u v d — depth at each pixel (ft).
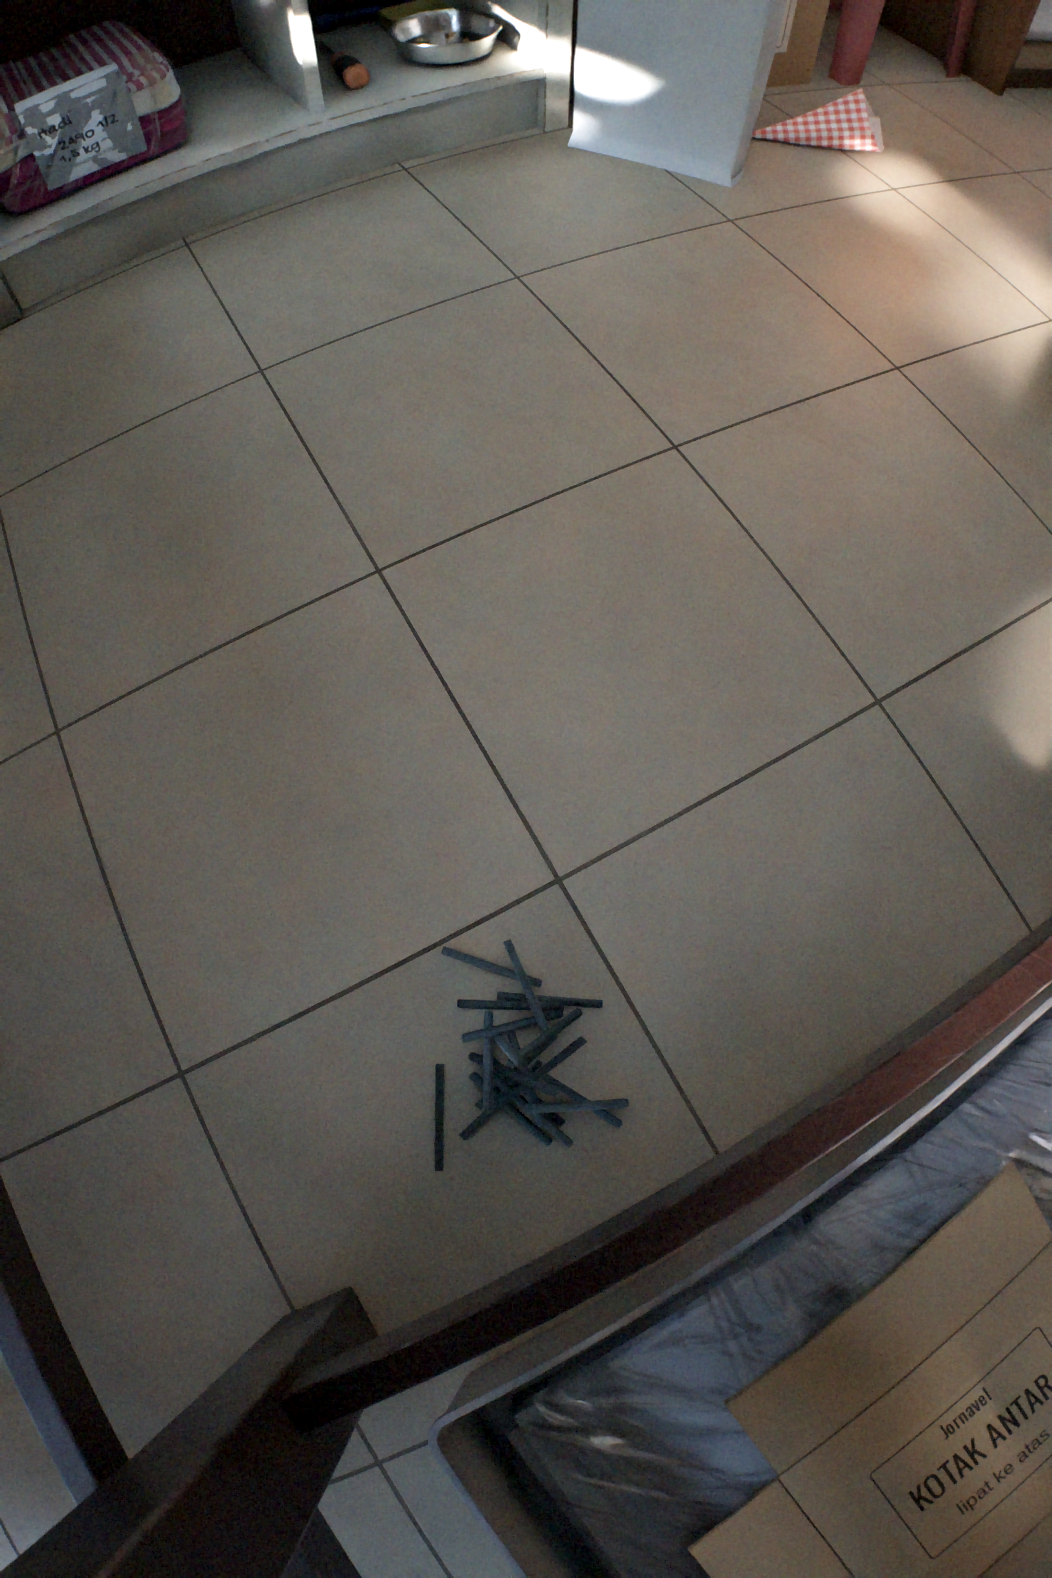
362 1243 1.633
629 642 2.126
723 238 2.772
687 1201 1.072
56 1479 1.412
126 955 1.859
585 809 1.970
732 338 2.550
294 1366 1.092
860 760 2.003
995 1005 1.152
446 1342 1.009
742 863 1.916
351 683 2.098
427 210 2.849
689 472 2.329
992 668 2.093
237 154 2.592
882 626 2.140
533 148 3.029
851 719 2.043
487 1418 1.482
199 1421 0.902
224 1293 1.590
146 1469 0.749
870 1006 1.789
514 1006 1.787
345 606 2.180
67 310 2.717
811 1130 1.101
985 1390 1.327
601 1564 1.354
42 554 2.282
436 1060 1.773
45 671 2.136
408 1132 1.718
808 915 1.869
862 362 2.519
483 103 2.888
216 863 1.937
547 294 2.634
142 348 2.600
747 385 2.466
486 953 1.855
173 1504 0.622
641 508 2.281
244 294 2.684
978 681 2.079
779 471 2.333
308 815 1.976
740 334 2.558
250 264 2.753
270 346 2.568
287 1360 1.096
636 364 2.498
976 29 3.290
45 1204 1.650
